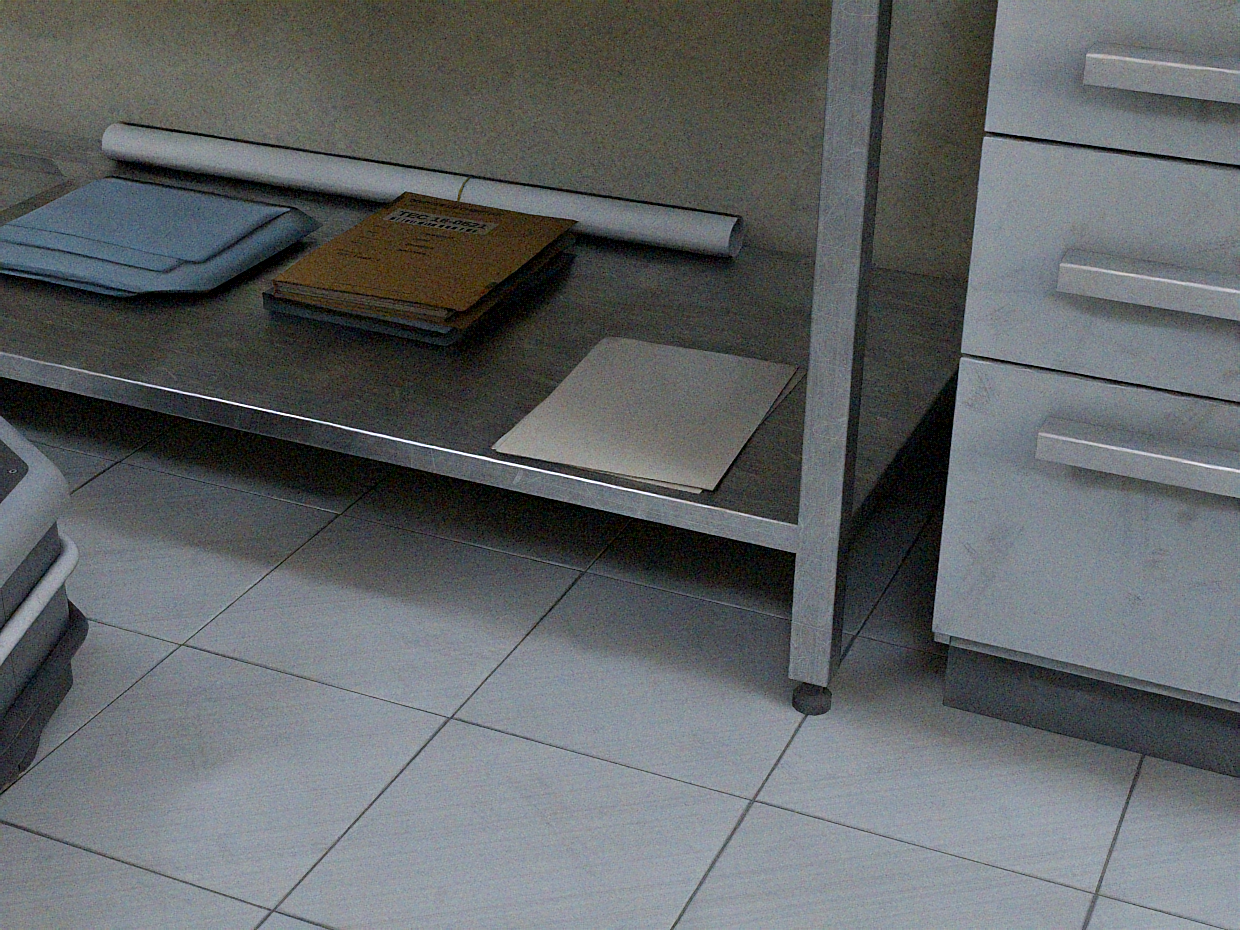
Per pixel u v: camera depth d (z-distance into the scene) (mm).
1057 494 1616
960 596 1695
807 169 2333
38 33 2725
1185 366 1524
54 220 2362
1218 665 1621
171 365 2027
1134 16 1428
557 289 2235
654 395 1971
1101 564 1626
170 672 1868
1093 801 1705
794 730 1797
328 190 2491
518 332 2120
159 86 2677
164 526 2129
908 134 2263
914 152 2269
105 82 2713
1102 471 1554
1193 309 1467
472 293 2109
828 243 1605
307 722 1796
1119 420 1566
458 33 2451
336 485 2222
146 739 1768
